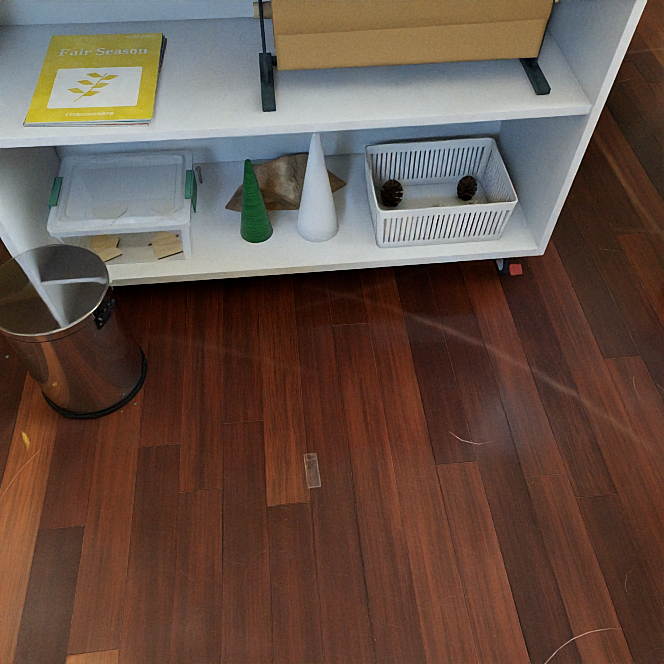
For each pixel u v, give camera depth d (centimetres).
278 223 145.8
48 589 109.8
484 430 128.1
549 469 123.2
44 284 111.9
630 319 145.1
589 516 117.8
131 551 113.6
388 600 108.8
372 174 149.7
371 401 132.0
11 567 112.0
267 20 129.8
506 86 116.3
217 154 156.8
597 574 111.6
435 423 129.0
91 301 110.3
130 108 109.8
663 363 138.0
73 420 129.1
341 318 144.9
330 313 145.8
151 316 145.0
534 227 142.3
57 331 106.6
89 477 121.8
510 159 153.8
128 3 126.3
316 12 101.1
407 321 144.5
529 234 143.9
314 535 115.3
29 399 132.0
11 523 116.6
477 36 106.7
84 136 107.4
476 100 113.8
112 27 127.6
